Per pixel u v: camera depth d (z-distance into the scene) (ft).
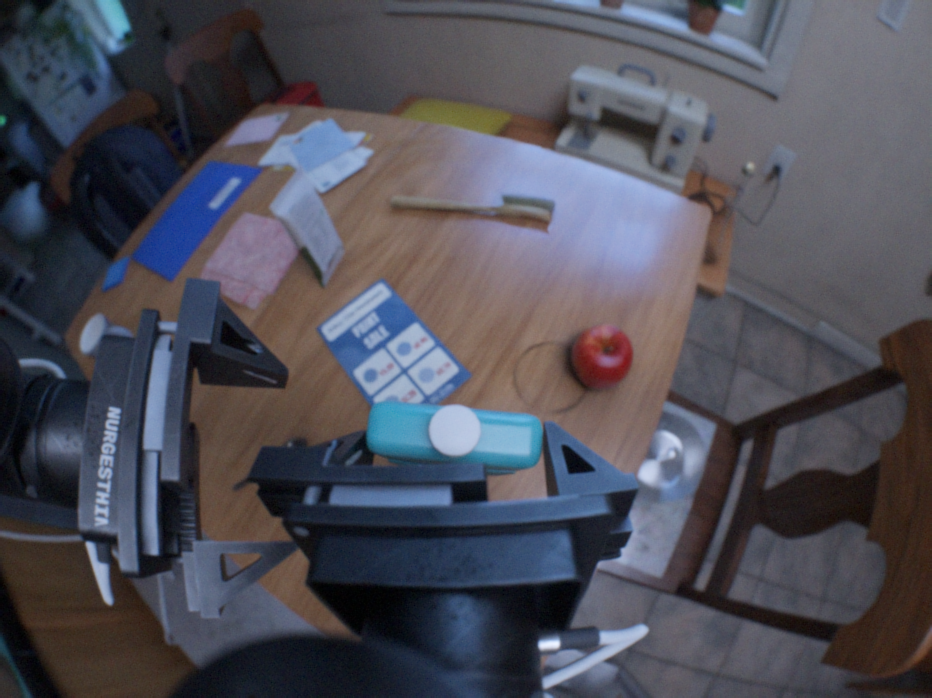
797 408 1.731
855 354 3.770
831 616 2.563
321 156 2.386
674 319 1.694
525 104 3.803
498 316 1.775
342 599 0.392
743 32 2.141
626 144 3.216
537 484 1.452
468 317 1.786
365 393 1.664
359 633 0.417
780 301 4.089
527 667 0.274
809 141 2.361
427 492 0.398
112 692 0.979
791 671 2.393
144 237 2.380
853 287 3.154
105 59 5.488
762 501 1.711
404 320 1.800
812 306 3.791
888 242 2.439
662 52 2.549
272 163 2.458
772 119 2.449
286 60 4.491
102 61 5.350
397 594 0.320
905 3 0.777
